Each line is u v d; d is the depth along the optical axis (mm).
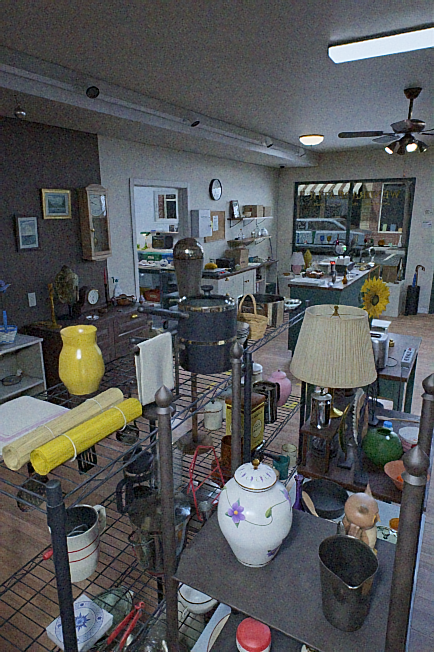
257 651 752
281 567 640
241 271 6376
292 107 4113
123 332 4166
